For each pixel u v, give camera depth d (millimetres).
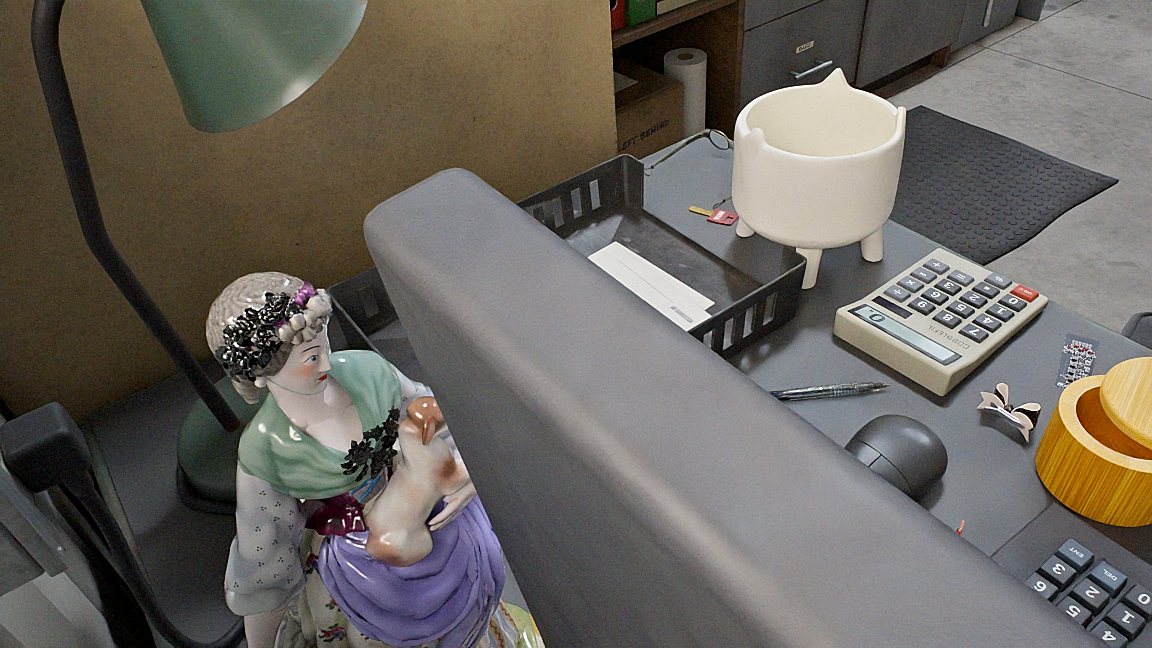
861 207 719
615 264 822
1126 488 542
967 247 1982
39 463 396
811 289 780
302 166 771
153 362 781
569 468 155
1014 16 2976
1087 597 501
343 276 860
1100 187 2126
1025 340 708
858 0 2275
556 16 857
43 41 455
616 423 142
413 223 193
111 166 672
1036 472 605
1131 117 2390
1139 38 2767
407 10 756
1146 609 495
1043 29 2876
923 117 2465
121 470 675
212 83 486
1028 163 2235
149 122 673
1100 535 545
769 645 117
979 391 668
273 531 336
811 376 695
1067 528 549
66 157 491
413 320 205
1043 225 2024
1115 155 2248
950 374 648
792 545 121
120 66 640
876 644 109
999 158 2265
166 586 589
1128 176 2169
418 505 350
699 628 140
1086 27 2862
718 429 138
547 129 925
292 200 783
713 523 126
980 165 2246
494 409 182
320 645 376
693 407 142
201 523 628
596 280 170
